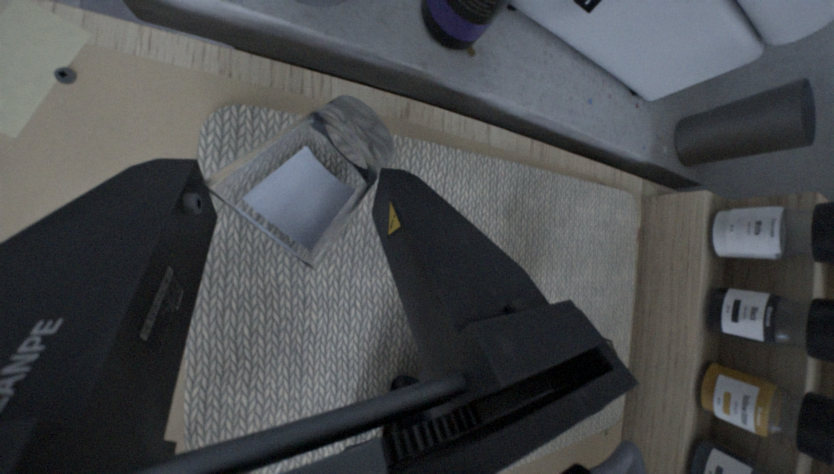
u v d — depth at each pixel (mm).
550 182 174
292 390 113
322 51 130
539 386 69
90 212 51
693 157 244
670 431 190
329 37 121
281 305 111
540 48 175
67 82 85
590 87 197
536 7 154
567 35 170
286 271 112
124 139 92
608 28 159
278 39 123
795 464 159
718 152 227
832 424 129
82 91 87
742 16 140
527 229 166
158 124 96
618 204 206
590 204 191
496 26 160
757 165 255
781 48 242
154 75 95
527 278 74
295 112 115
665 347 200
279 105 113
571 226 183
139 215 54
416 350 137
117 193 57
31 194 82
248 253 106
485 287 67
